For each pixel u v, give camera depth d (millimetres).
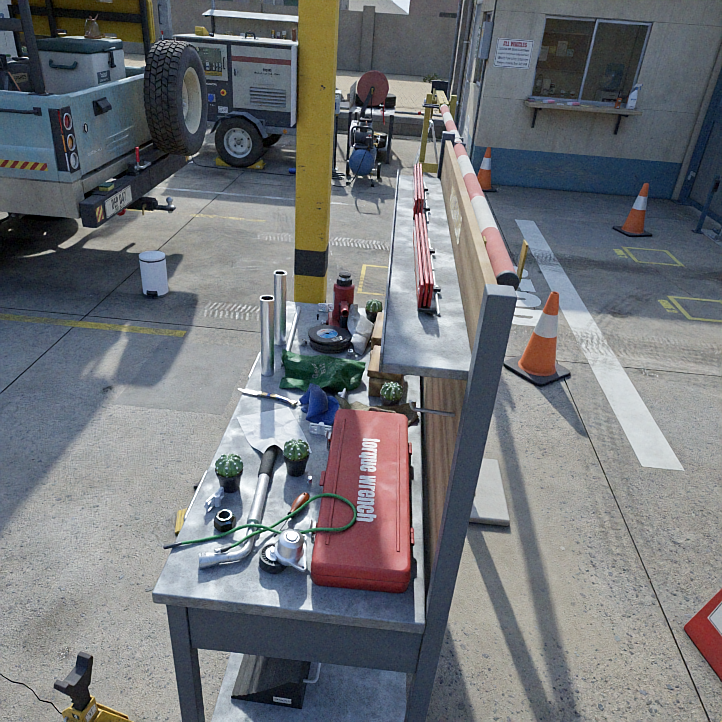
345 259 5038
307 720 1638
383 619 1124
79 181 3653
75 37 4319
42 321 3744
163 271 4111
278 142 9276
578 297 4645
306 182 2199
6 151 3503
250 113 7597
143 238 5162
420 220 1351
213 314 3984
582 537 2444
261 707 1661
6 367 3263
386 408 1688
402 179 1953
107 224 5418
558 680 1899
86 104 3675
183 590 1149
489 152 7264
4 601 2016
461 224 1266
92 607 2018
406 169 8203
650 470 2850
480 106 7429
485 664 1931
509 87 7196
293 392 1770
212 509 1338
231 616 1176
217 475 1360
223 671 1853
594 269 5223
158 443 2787
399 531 1230
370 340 2047
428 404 1628
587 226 6365
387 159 8422
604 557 2358
